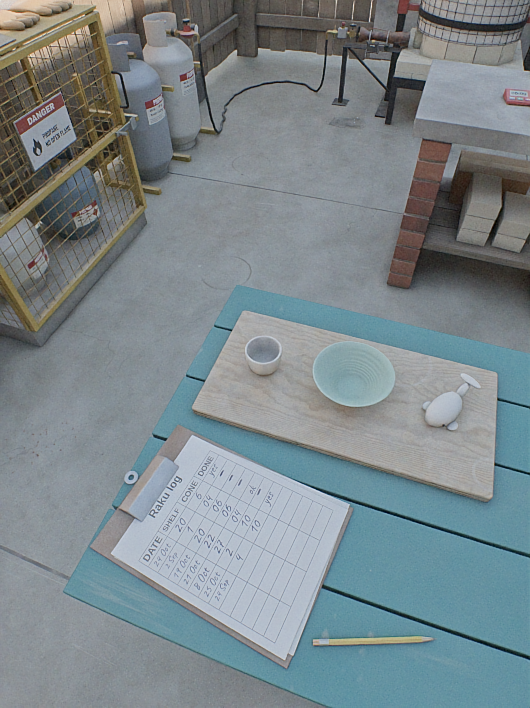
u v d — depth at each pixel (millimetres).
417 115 1461
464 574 603
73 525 1381
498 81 1653
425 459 696
